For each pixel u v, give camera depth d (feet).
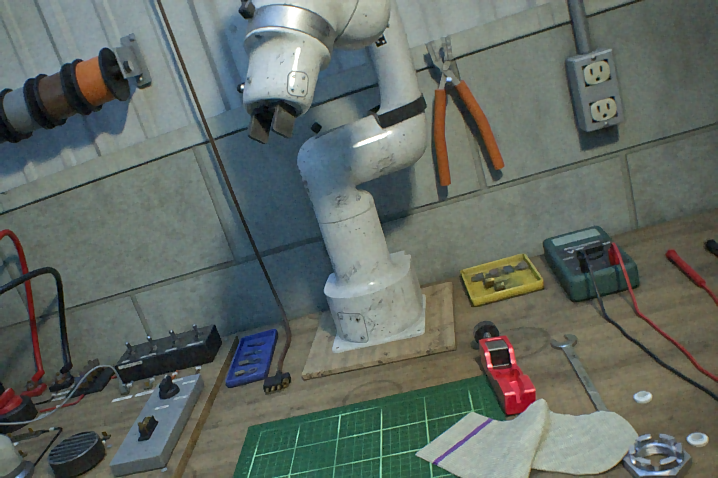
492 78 3.178
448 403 2.465
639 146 3.202
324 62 1.932
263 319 3.862
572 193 3.329
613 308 2.686
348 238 2.945
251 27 1.885
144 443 2.752
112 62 3.239
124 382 3.588
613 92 2.978
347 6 1.912
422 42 3.184
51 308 4.051
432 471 2.144
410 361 2.869
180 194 3.646
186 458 2.731
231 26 3.274
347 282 3.047
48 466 3.006
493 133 3.276
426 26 3.151
